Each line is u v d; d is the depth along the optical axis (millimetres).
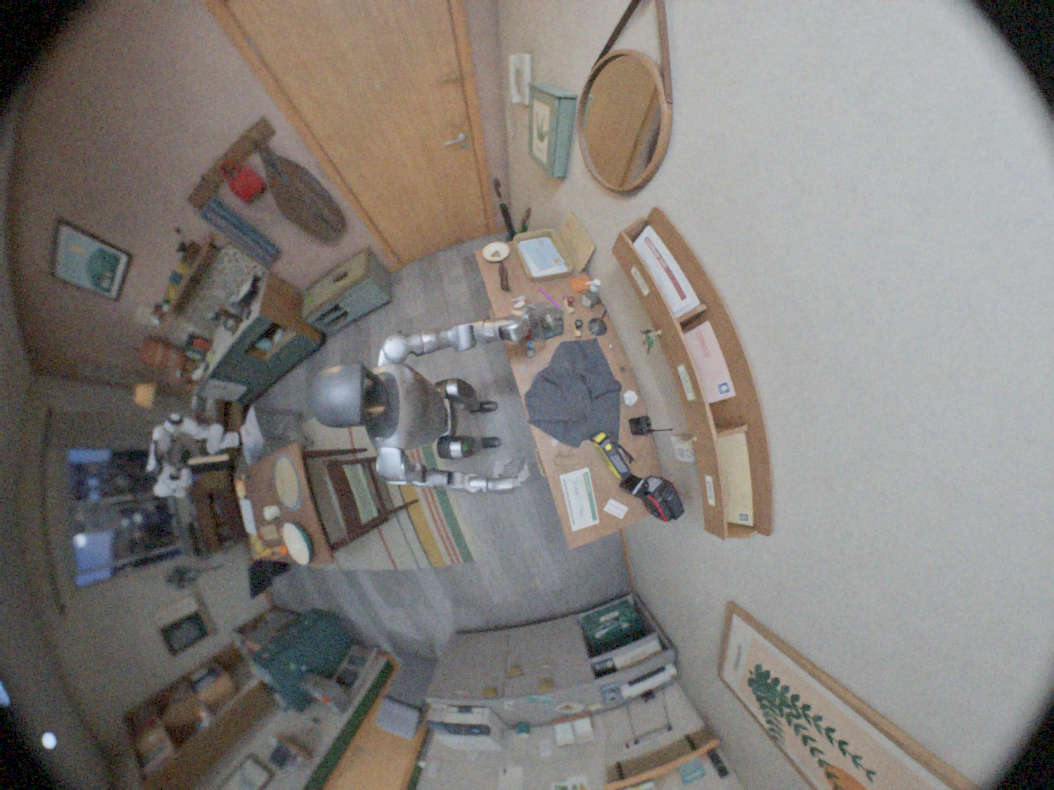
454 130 678
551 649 1007
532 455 1559
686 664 540
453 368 1626
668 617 784
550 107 305
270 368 1362
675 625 700
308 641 853
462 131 700
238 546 1232
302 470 817
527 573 1462
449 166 936
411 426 492
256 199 396
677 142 180
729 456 376
